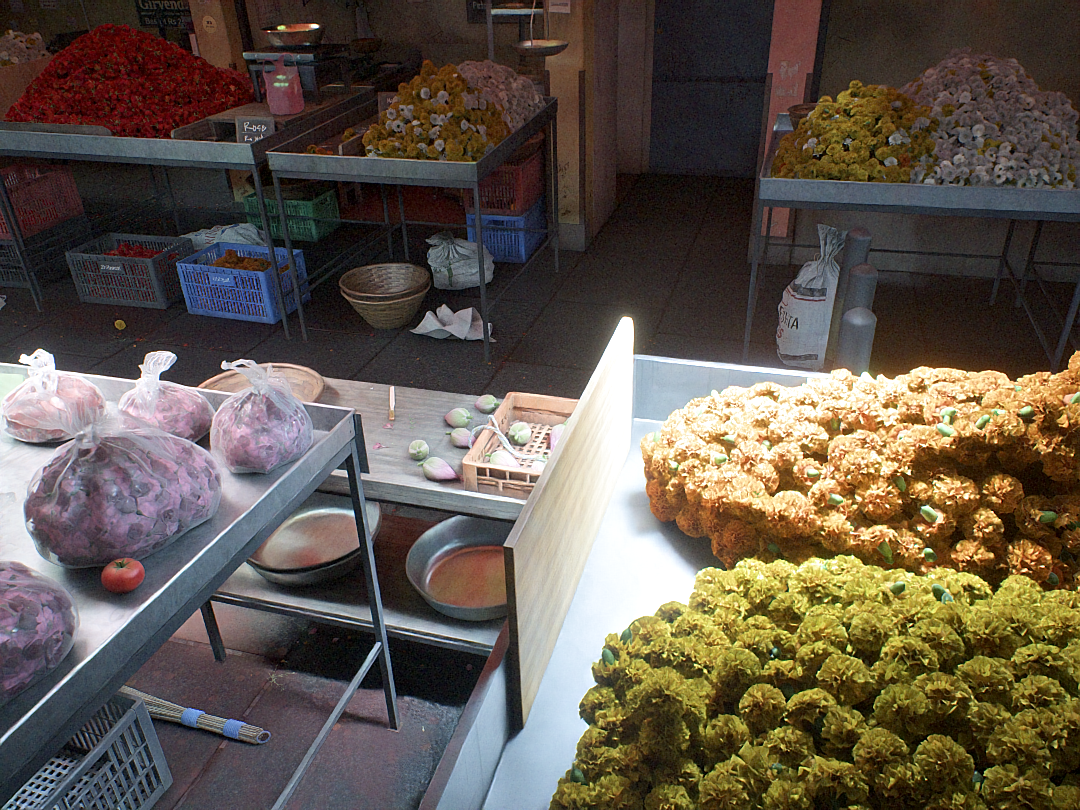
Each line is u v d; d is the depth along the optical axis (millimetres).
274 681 2327
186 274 4457
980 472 1131
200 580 1324
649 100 6578
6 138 4160
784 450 1203
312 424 1777
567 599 1163
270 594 2237
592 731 865
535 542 957
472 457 1842
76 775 1766
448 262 4668
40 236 4938
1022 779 687
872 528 1116
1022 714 744
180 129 3950
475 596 2204
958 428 1097
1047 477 1125
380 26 6898
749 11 6081
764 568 1075
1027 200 3011
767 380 1512
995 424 1087
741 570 1055
